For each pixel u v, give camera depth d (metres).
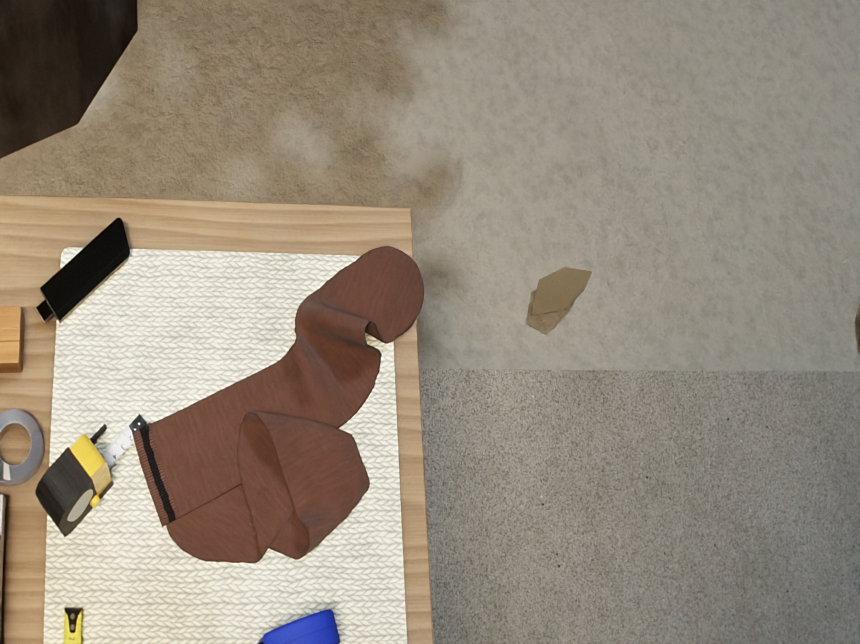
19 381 0.898
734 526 1.894
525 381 1.893
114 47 1.903
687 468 1.910
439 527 1.774
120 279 0.944
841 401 2.033
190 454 0.906
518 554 1.789
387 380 0.971
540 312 1.937
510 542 1.792
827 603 1.887
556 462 1.857
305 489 0.910
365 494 0.933
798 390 2.018
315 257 0.994
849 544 1.936
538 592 1.775
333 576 0.903
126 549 0.871
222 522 0.893
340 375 0.960
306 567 0.901
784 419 1.990
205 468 0.904
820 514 1.942
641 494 1.874
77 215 0.959
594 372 1.930
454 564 1.759
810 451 1.981
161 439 0.904
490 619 1.742
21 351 0.897
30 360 0.906
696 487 1.902
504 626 1.744
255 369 0.947
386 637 0.897
